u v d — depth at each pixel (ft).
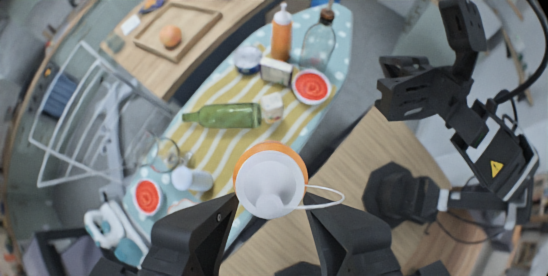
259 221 3.723
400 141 1.751
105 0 3.094
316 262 1.541
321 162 3.932
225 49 2.030
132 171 4.542
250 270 1.547
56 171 4.518
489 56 1.786
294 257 1.563
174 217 0.254
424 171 1.665
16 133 2.022
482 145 1.764
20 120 2.094
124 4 3.842
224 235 0.351
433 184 1.100
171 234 0.213
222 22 1.817
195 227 0.232
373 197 1.619
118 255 1.133
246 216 1.482
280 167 0.350
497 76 1.529
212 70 2.098
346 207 0.312
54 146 4.015
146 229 1.471
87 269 1.917
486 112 0.297
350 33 1.855
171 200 1.527
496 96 0.239
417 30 3.120
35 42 2.078
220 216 0.325
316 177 1.716
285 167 0.354
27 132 2.562
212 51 1.864
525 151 0.183
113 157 3.972
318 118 1.632
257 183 0.327
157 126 4.790
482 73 2.067
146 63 1.752
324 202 0.354
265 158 0.357
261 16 2.115
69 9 2.711
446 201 0.960
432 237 3.769
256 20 2.098
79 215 4.262
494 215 2.337
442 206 0.978
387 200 1.414
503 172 0.207
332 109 4.692
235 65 1.664
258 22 2.164
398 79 0.488
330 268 0.284
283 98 1.681
